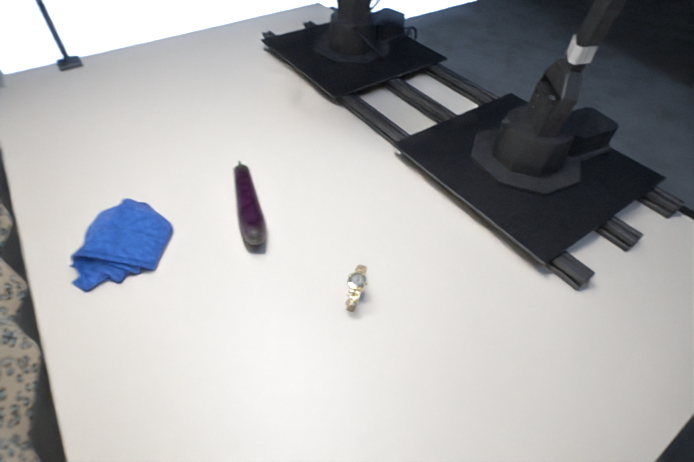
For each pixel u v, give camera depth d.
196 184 0.794
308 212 0.747
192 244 0.692
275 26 1.308
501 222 0.687
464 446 0.488
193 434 0.492
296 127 0.930
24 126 0.915
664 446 0.491
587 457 0.482
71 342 0.569
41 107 0.968
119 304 0.611
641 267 0.674
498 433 0.498
